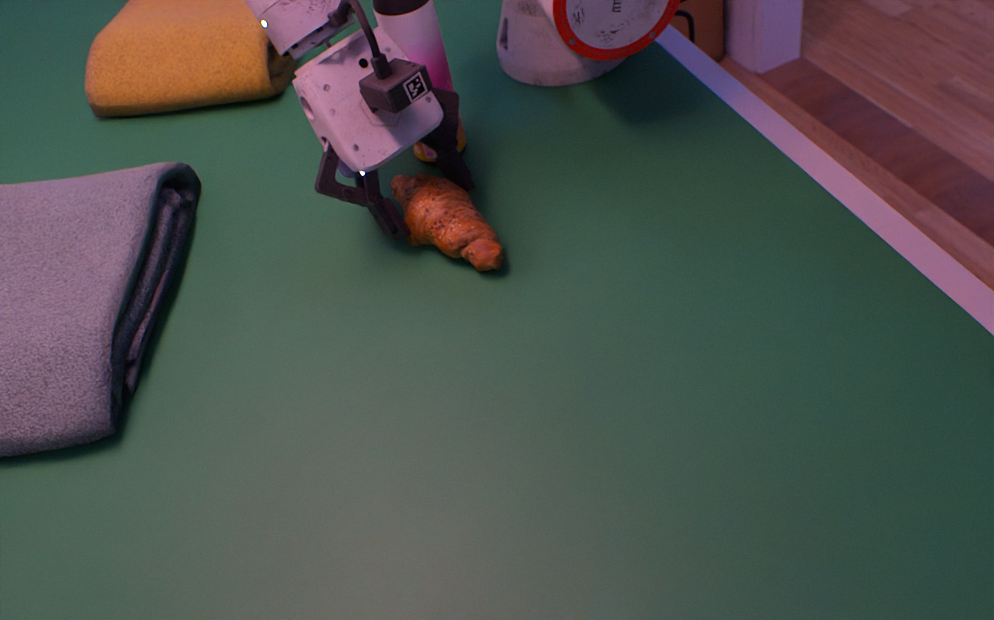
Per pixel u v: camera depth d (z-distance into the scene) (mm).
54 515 715
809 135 2259
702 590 580
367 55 795
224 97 1069
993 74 2293
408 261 844
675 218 819
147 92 1080
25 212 883
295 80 791
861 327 699
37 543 699
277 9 763
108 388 746
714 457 645
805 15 2623
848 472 618
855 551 580
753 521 606
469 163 929
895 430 634
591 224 834
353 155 790
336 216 909
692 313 739
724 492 625
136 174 891
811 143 861
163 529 687
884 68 2389
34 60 1270
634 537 614
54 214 874
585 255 807
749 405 669
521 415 700
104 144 1083
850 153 2187
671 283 766
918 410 641
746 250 777
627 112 940
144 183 878
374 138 797
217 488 704
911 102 2276
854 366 676
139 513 701
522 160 917
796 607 562
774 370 687
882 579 565
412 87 746
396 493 672
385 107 749
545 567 610
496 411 707
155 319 847
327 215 913
